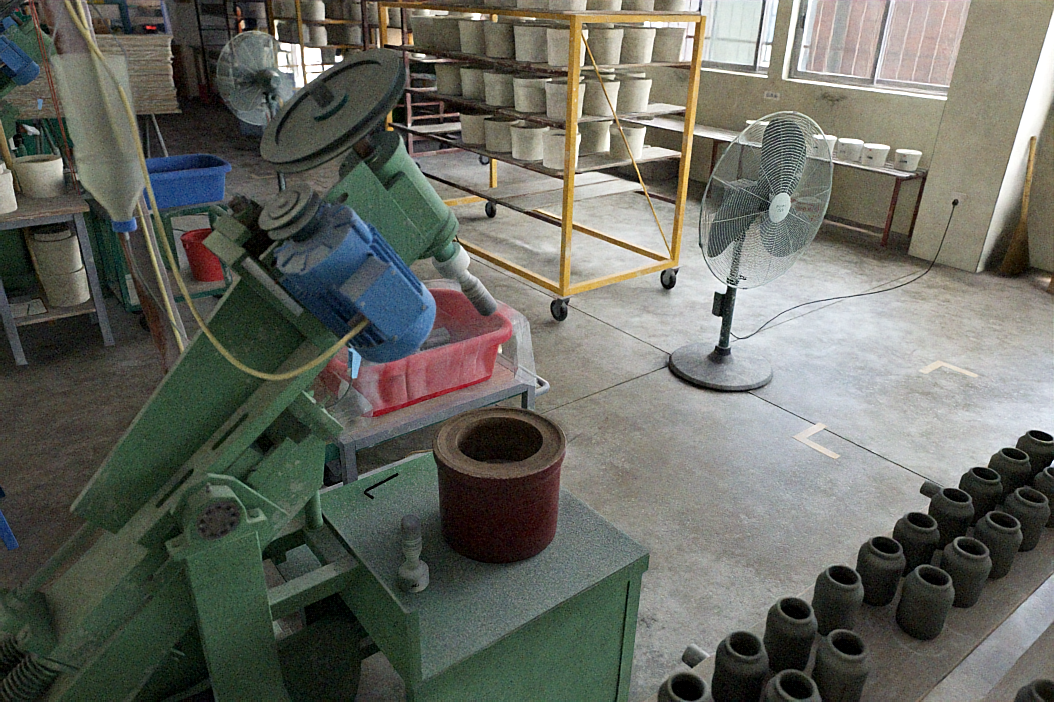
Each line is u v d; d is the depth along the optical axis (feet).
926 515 4.199
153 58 17.644
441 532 5.230
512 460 5.329
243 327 3.591
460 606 4.612
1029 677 3.643
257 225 3.380
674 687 3.248
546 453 4.856
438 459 4.782
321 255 3.049
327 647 4.816
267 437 3.985
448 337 7.388
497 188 14.622
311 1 24.957
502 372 7.283
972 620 3.968
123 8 38.589
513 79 12.804
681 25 31.994
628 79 13.293
